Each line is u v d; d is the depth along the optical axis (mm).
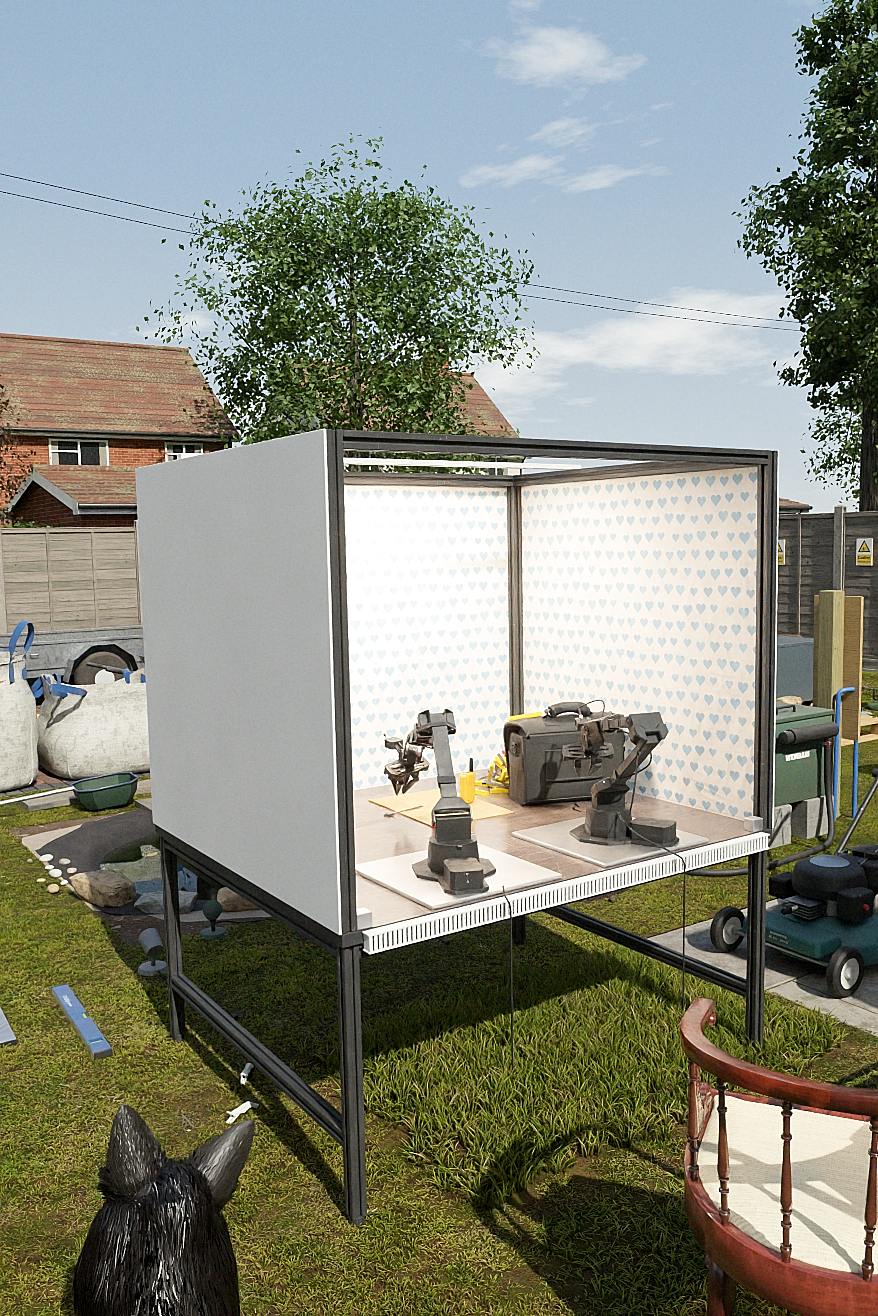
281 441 2399
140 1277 1432
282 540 2433
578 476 3668
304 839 2459
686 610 3361
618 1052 3206
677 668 3412
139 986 3798
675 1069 3160
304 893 2482
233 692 2734
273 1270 2289
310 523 2314
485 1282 2249
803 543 12773
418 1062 3113
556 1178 2624
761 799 3122
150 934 3965
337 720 2307
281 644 2479
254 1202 2553
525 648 4046
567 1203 2524
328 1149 2776
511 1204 2528
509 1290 2233
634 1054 3186
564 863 2846
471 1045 3217
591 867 2806
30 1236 2428
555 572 3868
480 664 4000
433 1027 3344
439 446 2395
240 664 2683
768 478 3014
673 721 3444
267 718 2575
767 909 4505
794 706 5529
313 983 3802
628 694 3606
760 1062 3145
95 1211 2515
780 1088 1591
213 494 2742
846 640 5827
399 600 3781
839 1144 1896
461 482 3839
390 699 3793
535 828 3154
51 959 4087
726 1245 1719
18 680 6987
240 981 3852
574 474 3697
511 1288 2238
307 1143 2796
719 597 3246
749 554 3139
